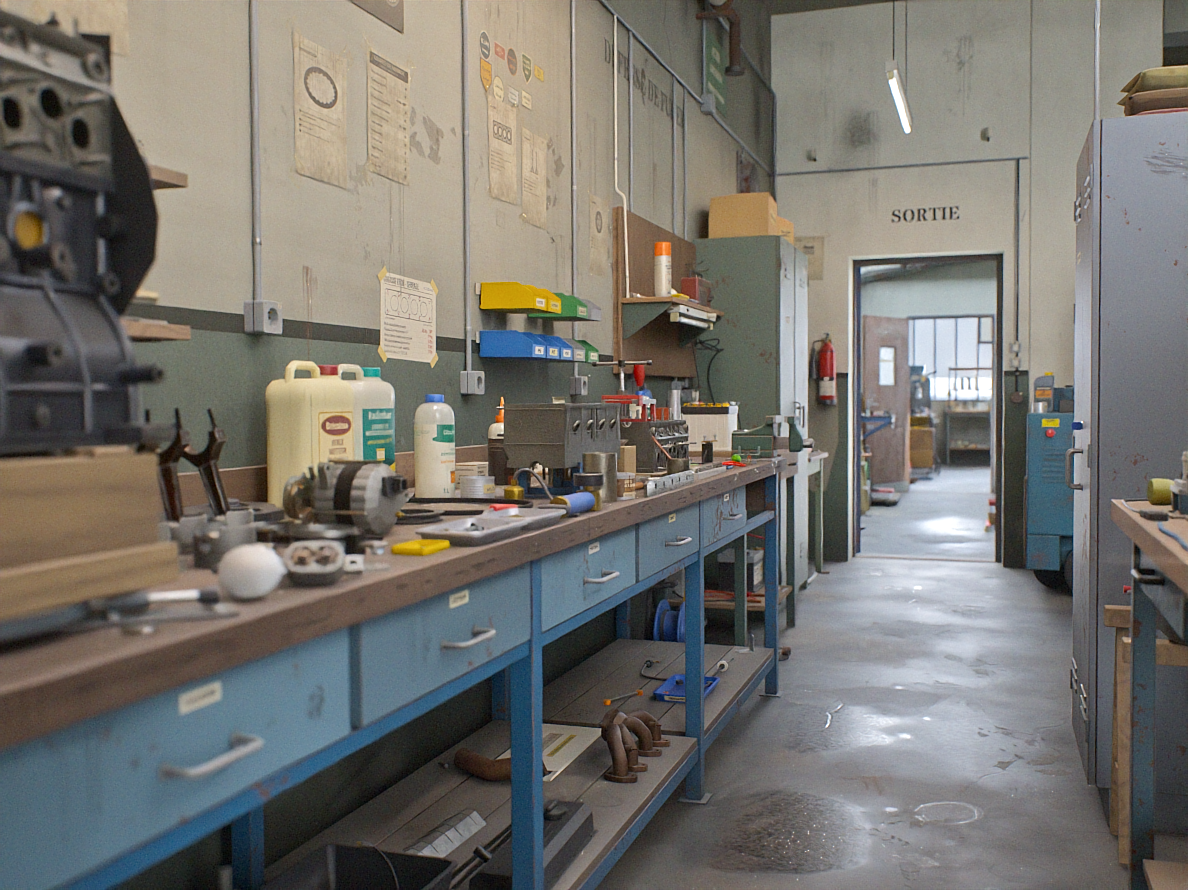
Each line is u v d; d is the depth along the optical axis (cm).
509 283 333.5
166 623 115.1
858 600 630.4
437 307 312.8
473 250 334.4
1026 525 638.9
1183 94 301.5
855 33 768.7
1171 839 287.6
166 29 209.4
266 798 126.5
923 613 591.2
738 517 343.7
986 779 333.6
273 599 128.7
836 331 779.2
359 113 273.6
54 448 110.9
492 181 346.5
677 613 469.5
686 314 476.1
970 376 1903.4
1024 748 362.8
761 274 568.0
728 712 352.4
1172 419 288.0
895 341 1313.8
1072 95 727.1
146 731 107.7
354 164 271.5
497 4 349.8
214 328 222.6
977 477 1596.0
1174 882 209.2
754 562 536.3
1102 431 293.3
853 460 799.0
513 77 361.9
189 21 215.4
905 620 572.9
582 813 244.4
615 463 247.8
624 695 356.7
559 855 226.7
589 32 430.2
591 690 367.8
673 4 544.0
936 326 1918.2
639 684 375.2
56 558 108.1
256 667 123.8
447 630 167.6
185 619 116.5
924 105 756.1
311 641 133.9
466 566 166.7
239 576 127.8
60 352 109.6
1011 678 453.3
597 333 440.7
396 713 154.3
